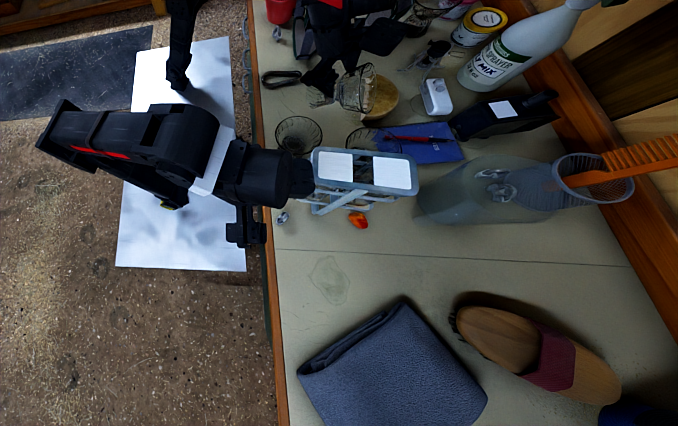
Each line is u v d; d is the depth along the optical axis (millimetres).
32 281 1616
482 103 509
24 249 1719
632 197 432
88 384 1321
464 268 491
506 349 407
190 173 243
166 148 226
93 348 1379
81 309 1473
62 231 1694
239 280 1321
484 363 439
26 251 1710
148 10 2318
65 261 1610
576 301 438
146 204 745
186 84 857
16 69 2493
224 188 267
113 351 1349
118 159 325
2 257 1740
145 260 685
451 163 560
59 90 2219
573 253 461
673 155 350
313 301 532
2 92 2415
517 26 492
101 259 1554
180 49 658
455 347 455
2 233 1815
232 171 248
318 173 378
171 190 580
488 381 430
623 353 405
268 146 682
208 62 883
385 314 484
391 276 514
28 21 2374
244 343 1217
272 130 696
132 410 1232
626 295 426
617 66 454
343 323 506
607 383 370
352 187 358
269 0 753
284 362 510
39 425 1310
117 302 1436
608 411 382
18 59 2547
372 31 379
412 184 341
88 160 417
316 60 741
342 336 499
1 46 2719
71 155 399
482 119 509
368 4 351
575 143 502
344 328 503
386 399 412
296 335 518
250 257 1348
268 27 832
